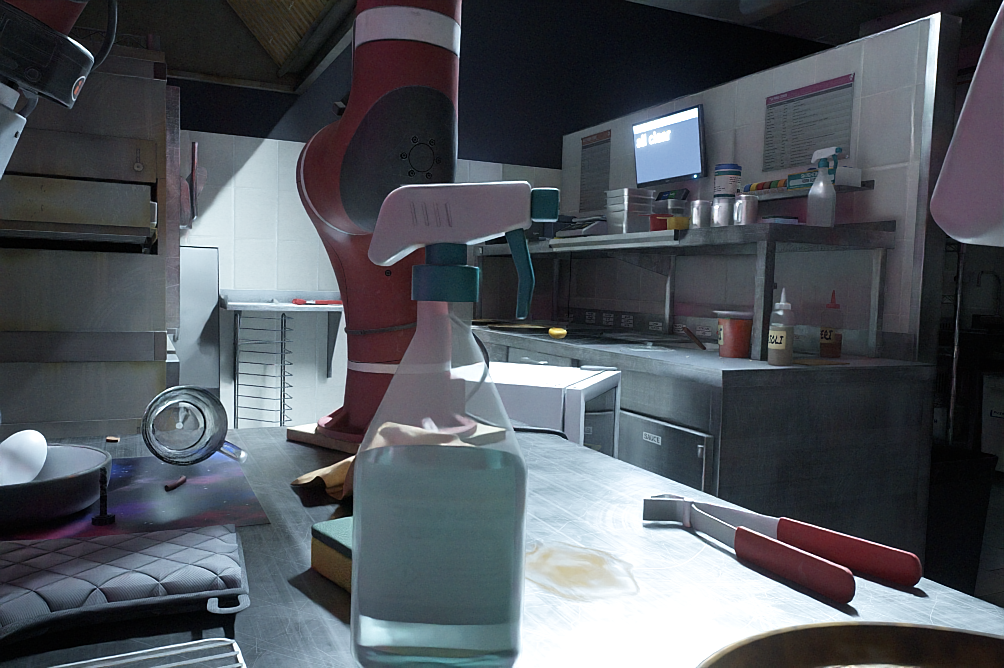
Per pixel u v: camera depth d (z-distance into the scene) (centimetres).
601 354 260.6
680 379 228.0
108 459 69.4
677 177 351.5
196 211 216.1
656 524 69.4
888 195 261.3
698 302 348.6
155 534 54.7
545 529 67.0
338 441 94.9
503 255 440.6
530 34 445.5
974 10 474.4
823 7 475.0
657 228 292.8
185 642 44.6
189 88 371.3
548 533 65.9
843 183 262.9
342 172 78.2
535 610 50.3
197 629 46.3
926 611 52.3
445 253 39.5
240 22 376.5
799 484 226.5
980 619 51.3
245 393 391.9
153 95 192.0
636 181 379.7
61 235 164.6
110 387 192.5
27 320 184.0
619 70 472.5
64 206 145.2
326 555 54.3
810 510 229.2
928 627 45.3
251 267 388.8
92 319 189.8
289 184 393.8
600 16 464.2
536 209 39.3
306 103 394.9
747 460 217.3
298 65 373.8
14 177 141.5
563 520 69.7
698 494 80.0
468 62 430.6
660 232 277.8
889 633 45.3
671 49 487.6
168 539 53.7
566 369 237.7
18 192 142.0
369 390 96.3
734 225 247.2
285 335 378.1
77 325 188.5
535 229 388.6
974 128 10.9
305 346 403.0
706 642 46.5
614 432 236.1
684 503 69.0
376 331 95.6
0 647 42.8
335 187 80.4
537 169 453.2
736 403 214.1
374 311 96.3
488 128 438.5
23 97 180.6
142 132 191.5
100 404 191.9
